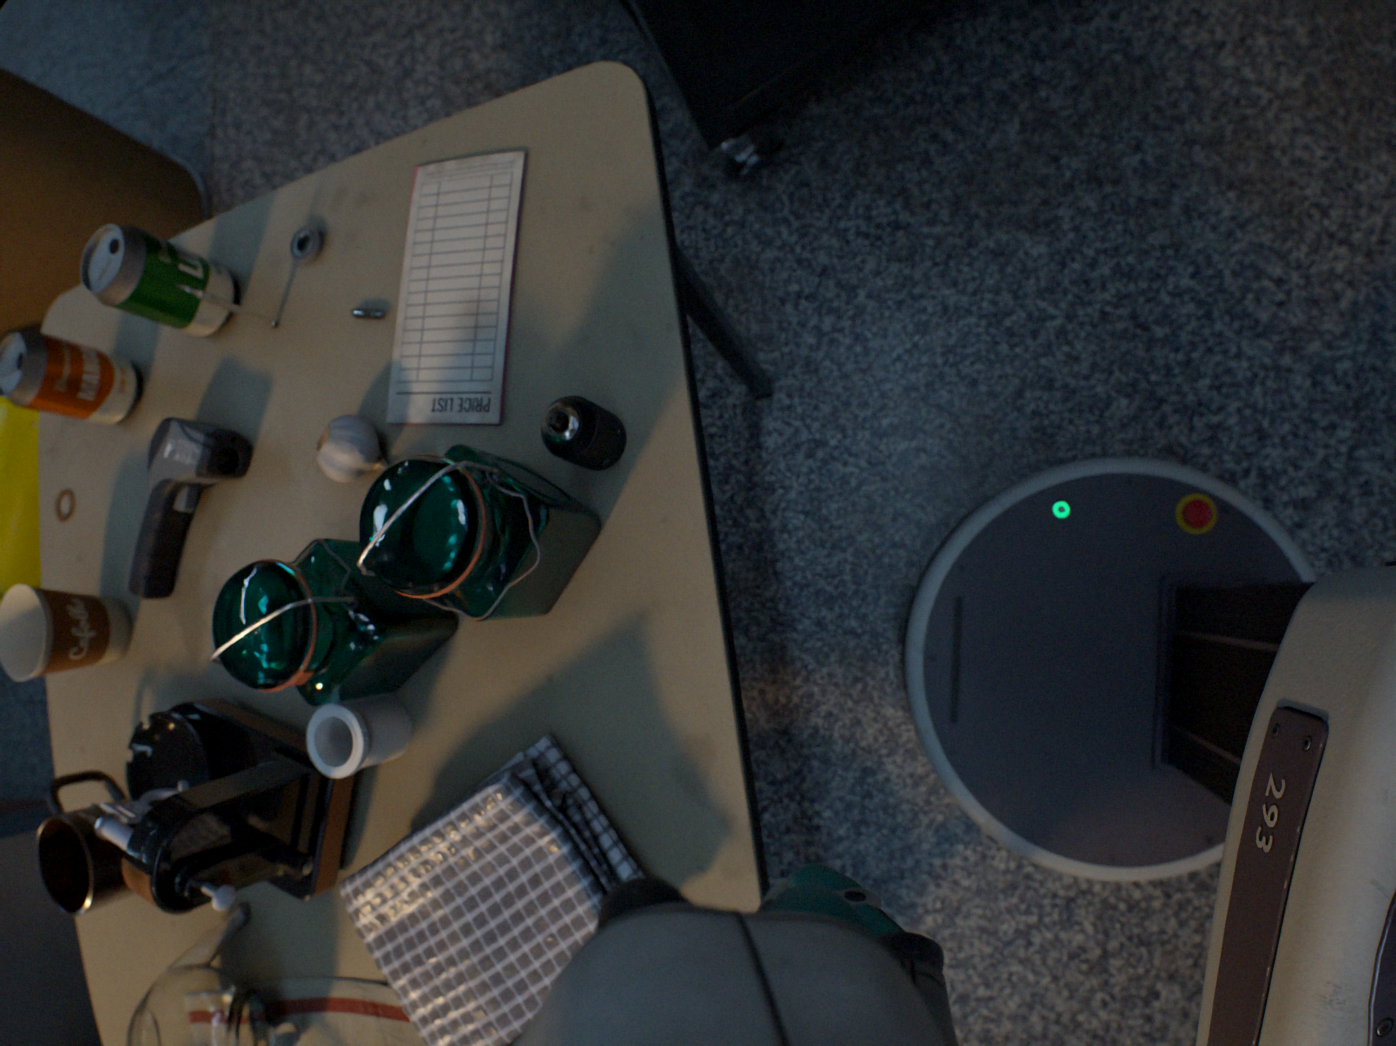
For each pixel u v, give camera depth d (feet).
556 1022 0.320
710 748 1.585
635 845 1.616
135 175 4.776
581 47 4.592
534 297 1.777
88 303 2.258
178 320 1.906
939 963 0.505
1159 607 2.804
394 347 1.865
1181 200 3.573
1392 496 3.216
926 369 3.878
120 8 6.119
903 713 3.792
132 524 2.113
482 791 1.445
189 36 5.719
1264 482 3.394
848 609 3.903
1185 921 3.348
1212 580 2.735
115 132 4.776
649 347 1.687
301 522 1.924
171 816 1.352
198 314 1.931
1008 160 3.828
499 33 4.779
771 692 3.984
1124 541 2.856
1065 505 2.922
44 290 4.406
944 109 3.938
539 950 1.430
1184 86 3.592
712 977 0.314
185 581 2.033
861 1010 0.307
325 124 5.145
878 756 3.811
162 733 1.807
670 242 1.704
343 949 1.808
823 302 4.051
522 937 1.438
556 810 1.480
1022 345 3.753
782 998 0.306
